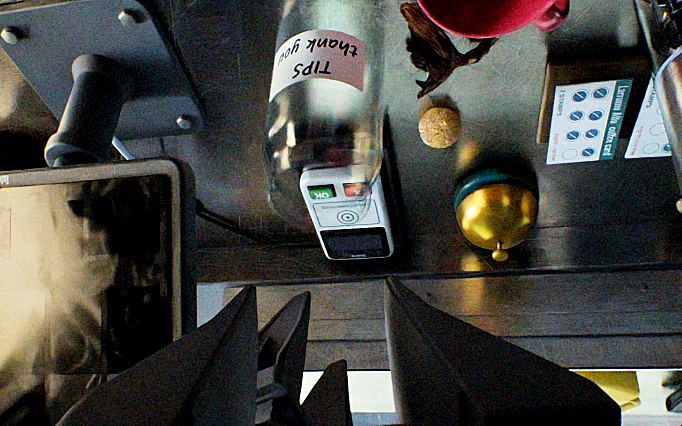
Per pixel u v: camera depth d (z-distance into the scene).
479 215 0.564
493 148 0.551
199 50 0.486
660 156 0.542
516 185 0.559
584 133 0.491
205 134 0.565
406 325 0.130
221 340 0.118
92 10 0.451
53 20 0.461
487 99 0.504
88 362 0.360
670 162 0.548
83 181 0.369
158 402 0.092
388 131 0.543
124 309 0.357
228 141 0.570
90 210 0.367
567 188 0.588
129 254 0.359
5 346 0.373
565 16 0.338
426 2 0.318
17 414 0.368
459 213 0.586
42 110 0.556
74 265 0.367
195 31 0.471
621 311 0.591
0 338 0.374
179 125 0.537
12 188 0.380
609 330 0.586
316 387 0.377
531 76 0.481
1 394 0.371
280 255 0.697
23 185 0.381
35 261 0.373
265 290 0.688
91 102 0.470
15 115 0.564
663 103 0.347
